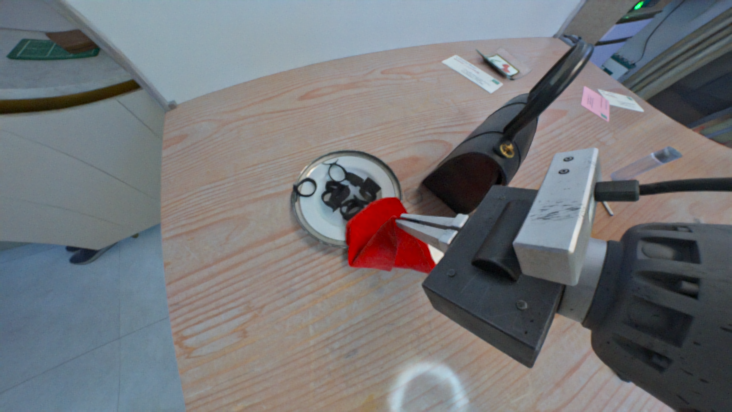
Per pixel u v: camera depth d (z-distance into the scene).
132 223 0.914
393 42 0.643
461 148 0.325
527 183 0.457
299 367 0.281
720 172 0.552
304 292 0.328
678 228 0.077
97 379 0.796
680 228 0.077
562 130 0.559
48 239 0.735
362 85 0.562
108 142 0.569
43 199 0.604
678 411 0.072
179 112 0.483
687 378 0.062
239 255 0.344
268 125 0.476
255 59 0.507
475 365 0.295
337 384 0.275
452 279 0.144
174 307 0.297
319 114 0.501
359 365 0.288
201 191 0.390
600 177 0.104
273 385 0.267
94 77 0.443
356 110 0.515
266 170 0.422
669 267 0.069
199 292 0.312
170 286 0.310
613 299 0.085
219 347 0.281
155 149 0.688
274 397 0.260
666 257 0.073
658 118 0.673
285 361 0.283
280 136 0.463
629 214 0.446
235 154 0.434
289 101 0.516
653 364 0.069
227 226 0.364
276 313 0.311
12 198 0.568
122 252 1.063
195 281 0.318
